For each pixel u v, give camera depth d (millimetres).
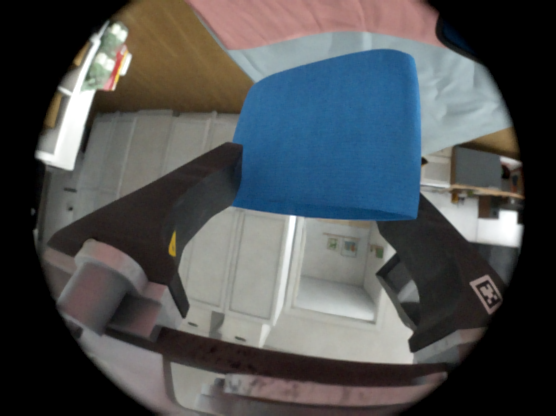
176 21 1106
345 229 6048
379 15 128
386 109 94
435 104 214
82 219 60
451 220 2246
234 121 2188
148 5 970
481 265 71
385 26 136
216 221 2114
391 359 2189
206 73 1617
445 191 2141
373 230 5629
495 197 1898
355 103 101
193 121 2276
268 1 132
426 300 80
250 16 147
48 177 2877
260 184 115
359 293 5181
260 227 2029
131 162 2394
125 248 56
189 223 86
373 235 5557
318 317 2378
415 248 93
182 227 82
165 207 70
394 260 148
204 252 2100
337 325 2343
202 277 2076
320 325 2375
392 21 130
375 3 119
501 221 2125
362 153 92
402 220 99
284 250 1954
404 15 122
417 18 121
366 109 97
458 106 206
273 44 176
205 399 50
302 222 2529
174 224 74
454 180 1884
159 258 56
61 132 959
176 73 1652
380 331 2240
